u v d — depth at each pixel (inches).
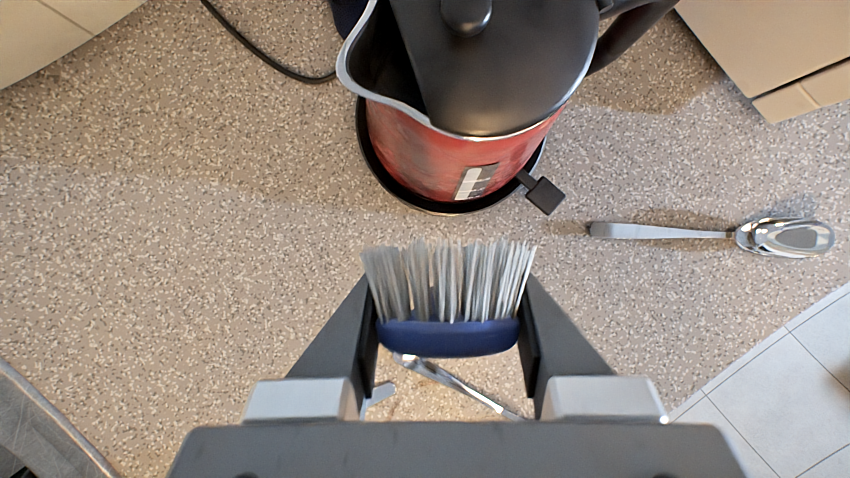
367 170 17.96
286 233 17.84
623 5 10.34
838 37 14.45
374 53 13.00
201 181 17.70
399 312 4.88
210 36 17.70
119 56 17.57
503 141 10.15
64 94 17.51
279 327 17.84
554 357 4.54
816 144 18.68
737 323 18.59
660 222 18.45
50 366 17.52
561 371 4.41
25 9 15.59
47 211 17.49
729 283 18.57
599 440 3.31
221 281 17.75
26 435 17.42
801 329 55.75
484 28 9.28
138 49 17.60
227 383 17.77
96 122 17.55
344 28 17.32
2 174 17.44
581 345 4.65
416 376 18.07
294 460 3.27
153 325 17.65
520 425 3.40
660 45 18.42
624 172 18.39
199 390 17.73
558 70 9.46
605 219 18.36
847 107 18.71
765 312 18.63
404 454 3.26
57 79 17.50
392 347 4.91
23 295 17.48
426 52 9.37
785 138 18.63
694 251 18.51
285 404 4.06
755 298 18.62
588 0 9.55
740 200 18.58
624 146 18.38
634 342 18.43
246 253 17.78
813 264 18.70
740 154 18.57
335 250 17.92
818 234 17.72
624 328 18.41
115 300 17.60
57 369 17.53
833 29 14.40
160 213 17.65
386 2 11.30
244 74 17.76
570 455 3.23
